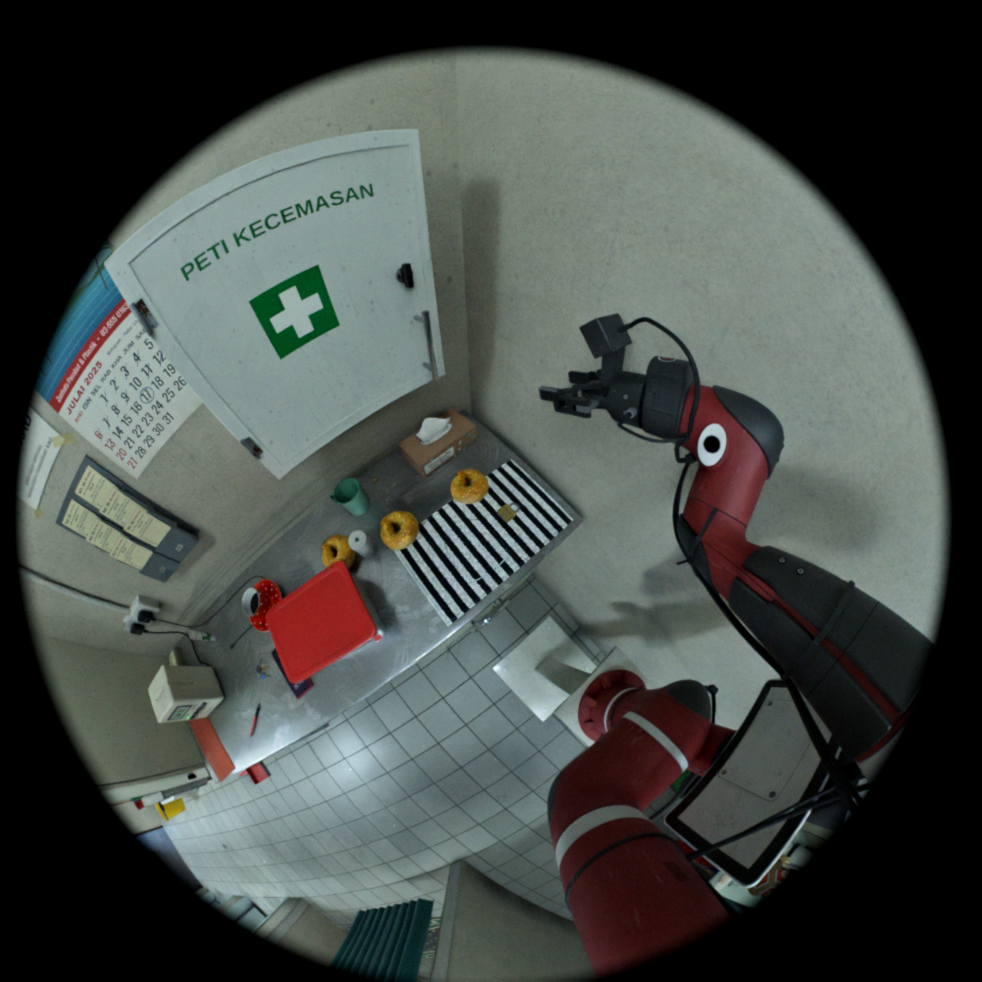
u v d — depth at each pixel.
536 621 1.369
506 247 0.322
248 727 0.407
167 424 0.226
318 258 0.175
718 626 0.441
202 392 0.184
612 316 0.240
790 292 0.074
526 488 0.715
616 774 0.192
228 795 0.628
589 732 0.481
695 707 0.215
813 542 0.180
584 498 0.671
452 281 0.448
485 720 1.141
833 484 0.129
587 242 0.225
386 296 0.281
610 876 0.053
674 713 0.221
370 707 1.150
